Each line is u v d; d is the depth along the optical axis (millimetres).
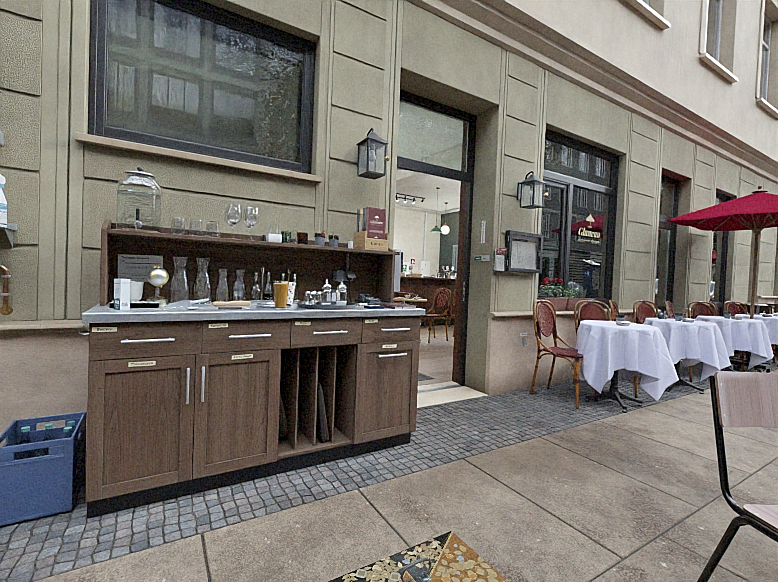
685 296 5862
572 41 3913
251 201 2509
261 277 2466
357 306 2456
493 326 3676
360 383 2254
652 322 4164
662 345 3295
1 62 1868
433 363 4945
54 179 1995
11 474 1582
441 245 11882
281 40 2658
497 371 3730
